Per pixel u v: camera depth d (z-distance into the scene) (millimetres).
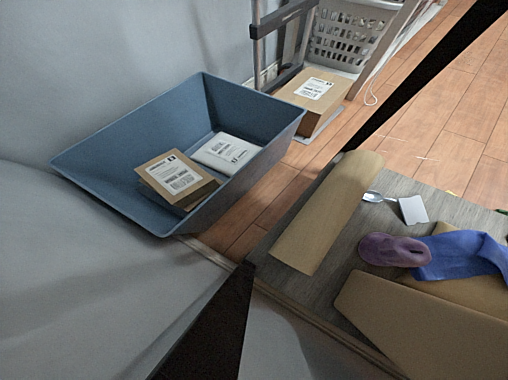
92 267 201
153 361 136
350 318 284
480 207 437
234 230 601
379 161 390
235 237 591
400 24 558
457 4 1310
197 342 85
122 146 522
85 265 198
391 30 580
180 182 485
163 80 523
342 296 342
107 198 381
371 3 577
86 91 407
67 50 344
